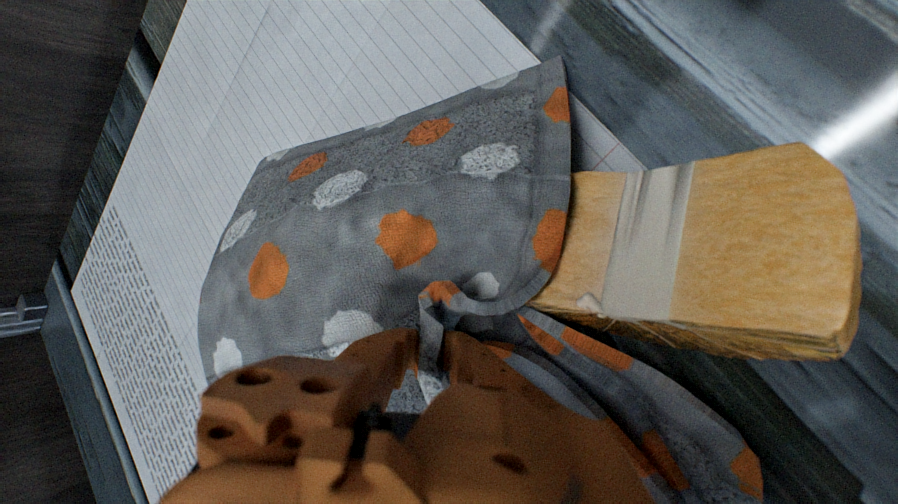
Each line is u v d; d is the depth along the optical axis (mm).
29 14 309
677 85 152
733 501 129
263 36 267
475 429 71
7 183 384
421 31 206
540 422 82
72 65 344
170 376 347
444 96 201
